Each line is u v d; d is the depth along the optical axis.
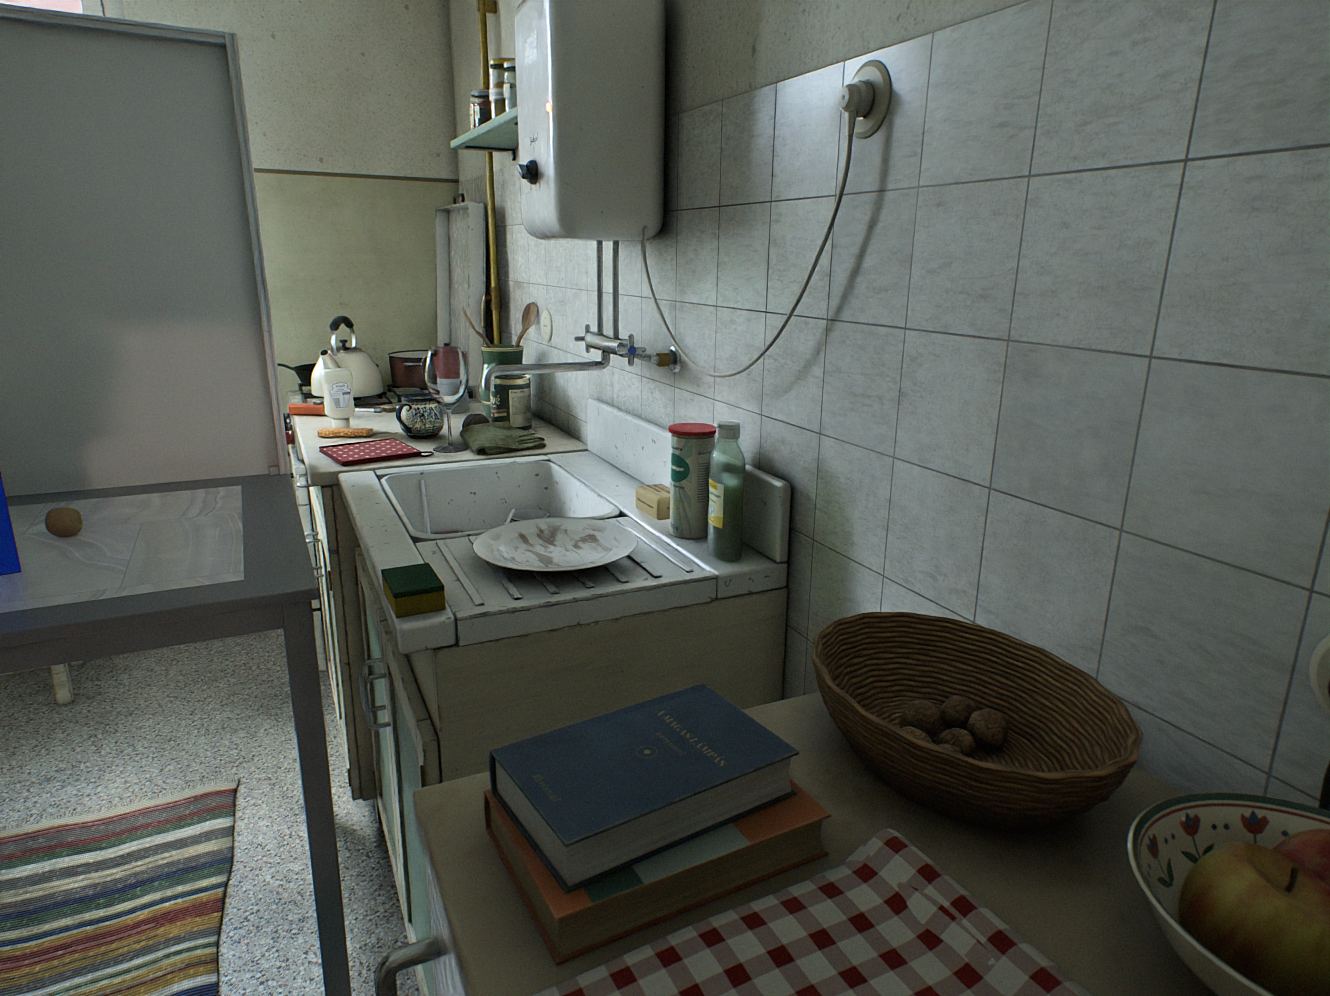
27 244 1.560
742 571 1.204
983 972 0.497
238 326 1.736
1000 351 0.846
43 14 1.481
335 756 2.240
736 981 0.491
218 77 1.619
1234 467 0.655
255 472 1.818
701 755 0.599
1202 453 0.675
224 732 2.348
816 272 1.107
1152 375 0.706
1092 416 0.760
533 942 0.525
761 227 1.214
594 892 0.519
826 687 0.695
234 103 1.623
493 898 0.560
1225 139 0.637
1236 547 0.660
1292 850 0.502
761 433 1.274
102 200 1.590
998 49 0.812
